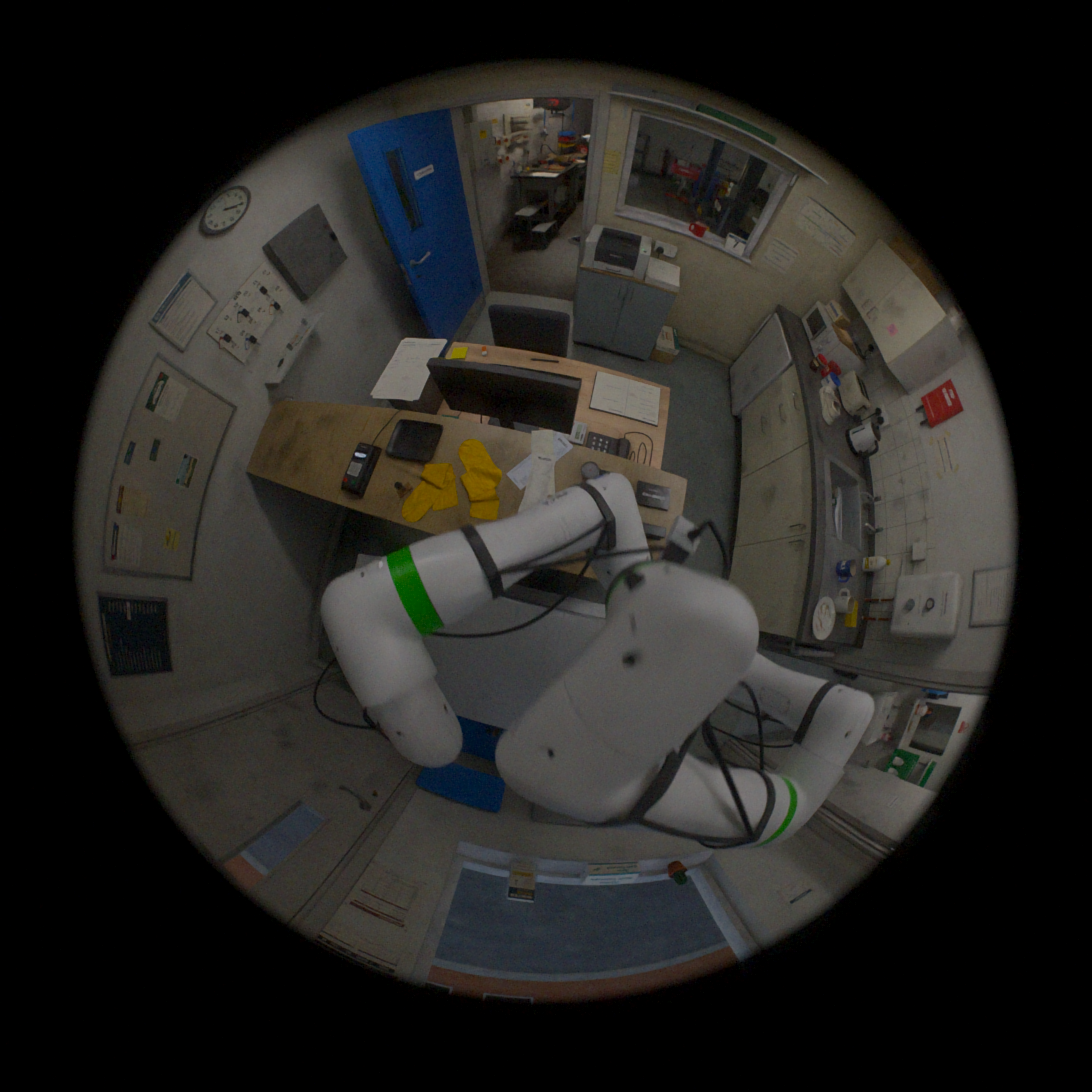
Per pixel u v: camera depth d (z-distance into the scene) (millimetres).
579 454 899
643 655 154
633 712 145
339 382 1392
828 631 870
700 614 145
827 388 1023
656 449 1189
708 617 142
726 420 2012
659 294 1345
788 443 1265
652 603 169
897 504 744
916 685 360
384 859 440
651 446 1191
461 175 844
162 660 344
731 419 2015
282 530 1269
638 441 1194
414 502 872
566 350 1322
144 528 317
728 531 1878
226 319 438
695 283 1416
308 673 1451
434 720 303
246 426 834
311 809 499
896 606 568
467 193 1048
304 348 1003
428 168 583
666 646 148
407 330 1819
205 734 384
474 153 853
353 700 1447
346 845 418
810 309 1036
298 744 803
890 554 770
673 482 888
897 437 715
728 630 136
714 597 148
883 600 754
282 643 1324
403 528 1873
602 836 848
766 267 982
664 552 327
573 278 2251
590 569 848
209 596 740
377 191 493
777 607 1140
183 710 357
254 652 1057
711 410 2022
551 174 1561
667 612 157
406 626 325
